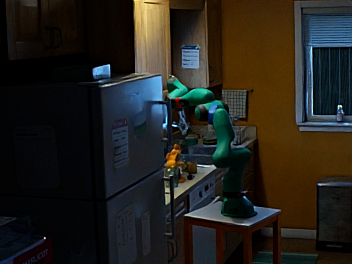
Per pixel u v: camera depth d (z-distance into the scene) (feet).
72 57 12.297
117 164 10.084
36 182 10.075
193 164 15.837
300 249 19.650
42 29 10.742
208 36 19.258
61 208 10.018
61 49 11.345
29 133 9.989
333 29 19.506
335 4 19.257
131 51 11.912
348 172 19.925
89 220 9.896
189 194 14.799
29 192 10.156
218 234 14.707
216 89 20.840
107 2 11.917
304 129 20.117
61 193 9.978
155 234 11.644
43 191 10.073
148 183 11.293
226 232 17.983
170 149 18.352
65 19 11.450
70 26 11.624
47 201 10.077
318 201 19.287
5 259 5.539
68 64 12.344
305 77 20.238
